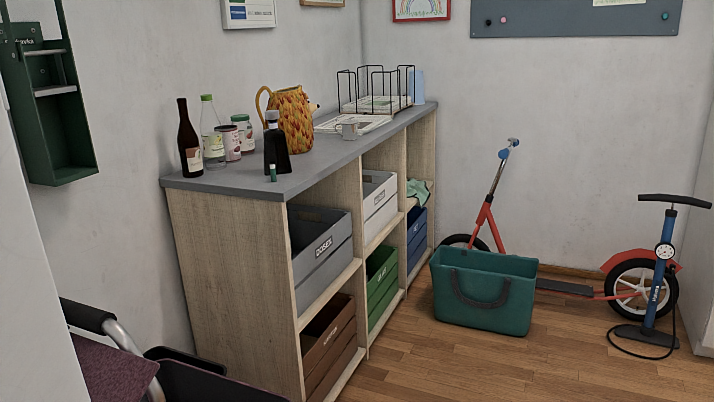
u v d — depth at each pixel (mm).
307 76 2079
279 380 1450
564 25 2133
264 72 1787
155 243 1384
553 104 2275
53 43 1003
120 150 1240
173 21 1356
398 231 2244
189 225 1386
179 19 1376
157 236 1388
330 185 1727
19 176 301
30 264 313
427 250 2726
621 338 1986
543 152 2368
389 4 2438
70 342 346
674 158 2134
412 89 2406
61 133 1080
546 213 2461
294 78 1984
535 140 2364
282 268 1291
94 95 1152
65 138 1089
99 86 1162
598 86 2169
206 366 1301
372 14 2491
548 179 2401
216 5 1511
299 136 1535
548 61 2221
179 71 1399
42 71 1021
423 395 1736
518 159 2430
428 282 2504
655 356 1866
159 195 1380
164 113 1364
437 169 2629
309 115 1556
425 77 2488
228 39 1582
